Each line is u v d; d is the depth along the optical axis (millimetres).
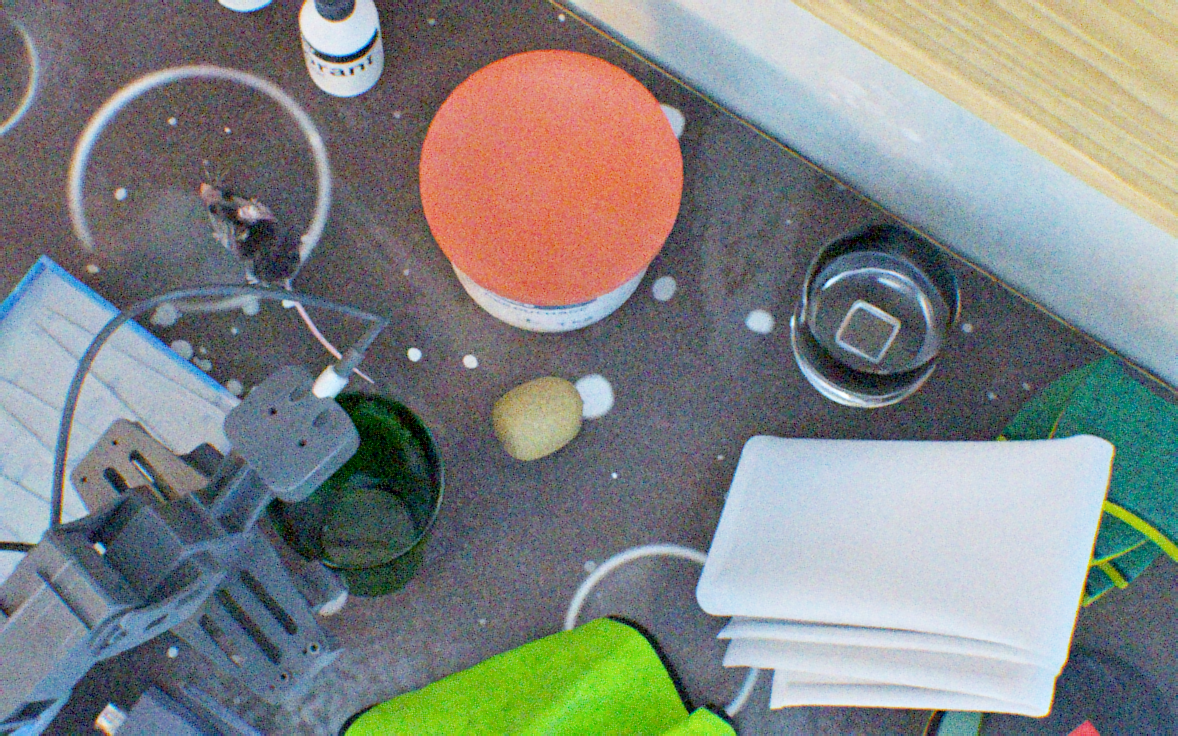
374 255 1595
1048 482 1383
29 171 1605
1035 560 1371
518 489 1563
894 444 1467
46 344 1541
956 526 1416
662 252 1598
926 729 1530
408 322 1586
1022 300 1593
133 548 1286
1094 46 927
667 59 1625
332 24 1544
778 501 1511
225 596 1368
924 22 928
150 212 1600
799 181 1609
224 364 1579
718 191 1607
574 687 1502
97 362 1540
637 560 1554
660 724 1528
